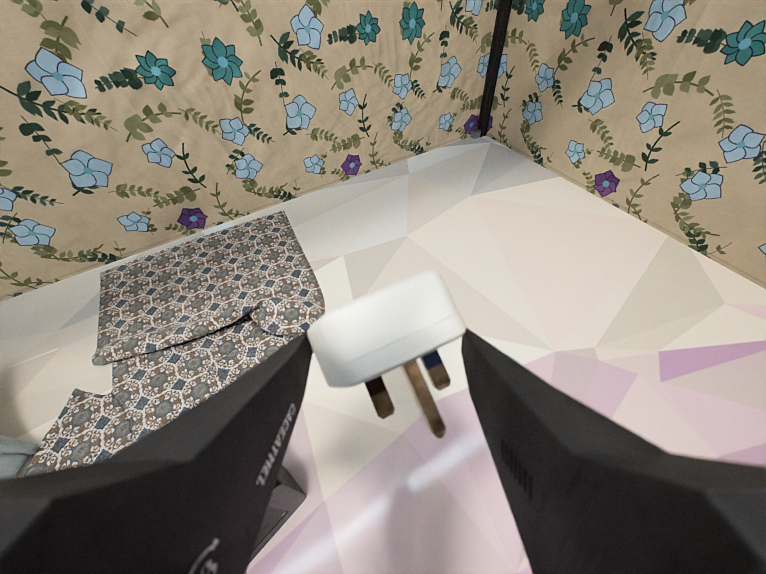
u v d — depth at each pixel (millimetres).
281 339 456
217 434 61
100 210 527
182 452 56
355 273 542
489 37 679
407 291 85
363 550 306
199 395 413
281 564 303
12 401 423
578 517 53
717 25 412
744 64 406
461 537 309
